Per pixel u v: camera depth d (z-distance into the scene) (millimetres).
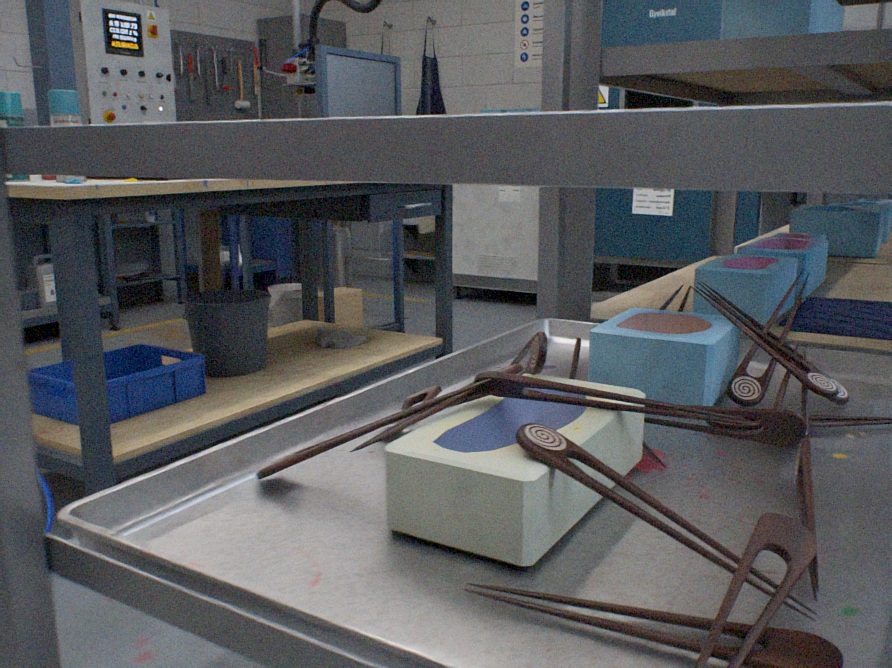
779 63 811
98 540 418
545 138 238
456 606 385
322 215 2797
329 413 612
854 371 759
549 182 239
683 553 434
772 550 398
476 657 346
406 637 360
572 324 903
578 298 965
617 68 896
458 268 5358
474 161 251
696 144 216
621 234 4382
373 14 6065
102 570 399
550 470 420
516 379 495
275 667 344
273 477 537
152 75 4936
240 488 519
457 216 5291
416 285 6052
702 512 483
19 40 4580
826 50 787
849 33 775
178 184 2002
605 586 402
